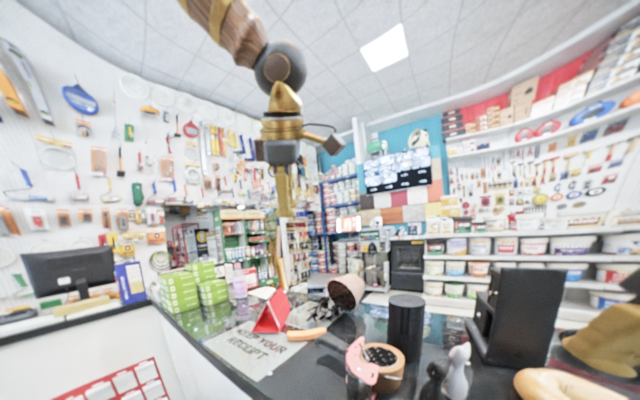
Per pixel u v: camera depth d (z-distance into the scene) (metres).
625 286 0.140
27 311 0.861
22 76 1.412
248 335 0.644
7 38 1.440
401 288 3.714
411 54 2.362
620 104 2.364
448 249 2.735
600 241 1.825
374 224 4.146
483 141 3.411
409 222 3.993
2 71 1.372
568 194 2.751
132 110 2.065
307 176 4.990
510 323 0.315
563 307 1.874
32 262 0.874
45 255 0.914
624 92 2.450
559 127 2.586
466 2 1.816
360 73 2.822
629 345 0.147
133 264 1.100
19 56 1.421
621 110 2.311
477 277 2.479
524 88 2.739
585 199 2.675
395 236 3.625
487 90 2.959
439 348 0.454
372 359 0.420
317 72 2.791
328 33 2.049
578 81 2.442
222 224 3.391
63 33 1.775
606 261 1.640
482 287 2.414
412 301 0.422
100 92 1.785
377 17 1.862
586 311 1.752
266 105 3.619
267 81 0.200
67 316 0.822
